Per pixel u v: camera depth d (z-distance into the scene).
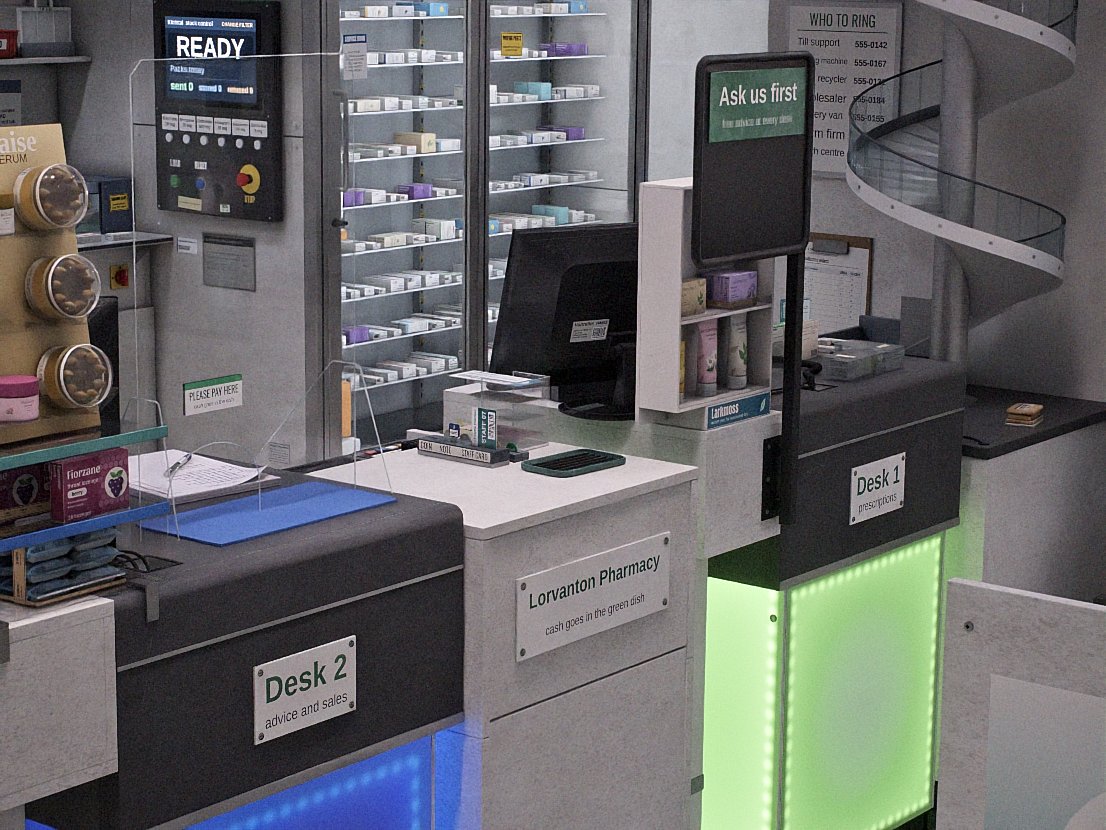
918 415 4.642
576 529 3.674
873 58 5.697
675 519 3.889
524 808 3.660
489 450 3.894
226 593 3.124
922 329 5.373
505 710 3.589
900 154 5.027
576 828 3.778
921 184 5.226
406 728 3.456
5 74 7.284
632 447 4.159
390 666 3.410
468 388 4.433
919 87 5.585
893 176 5.229
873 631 4.630
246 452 7.163
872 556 4.563
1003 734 2.141
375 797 3.436
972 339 5.595
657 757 3.938
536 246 4.028
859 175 5.221
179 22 7.004
